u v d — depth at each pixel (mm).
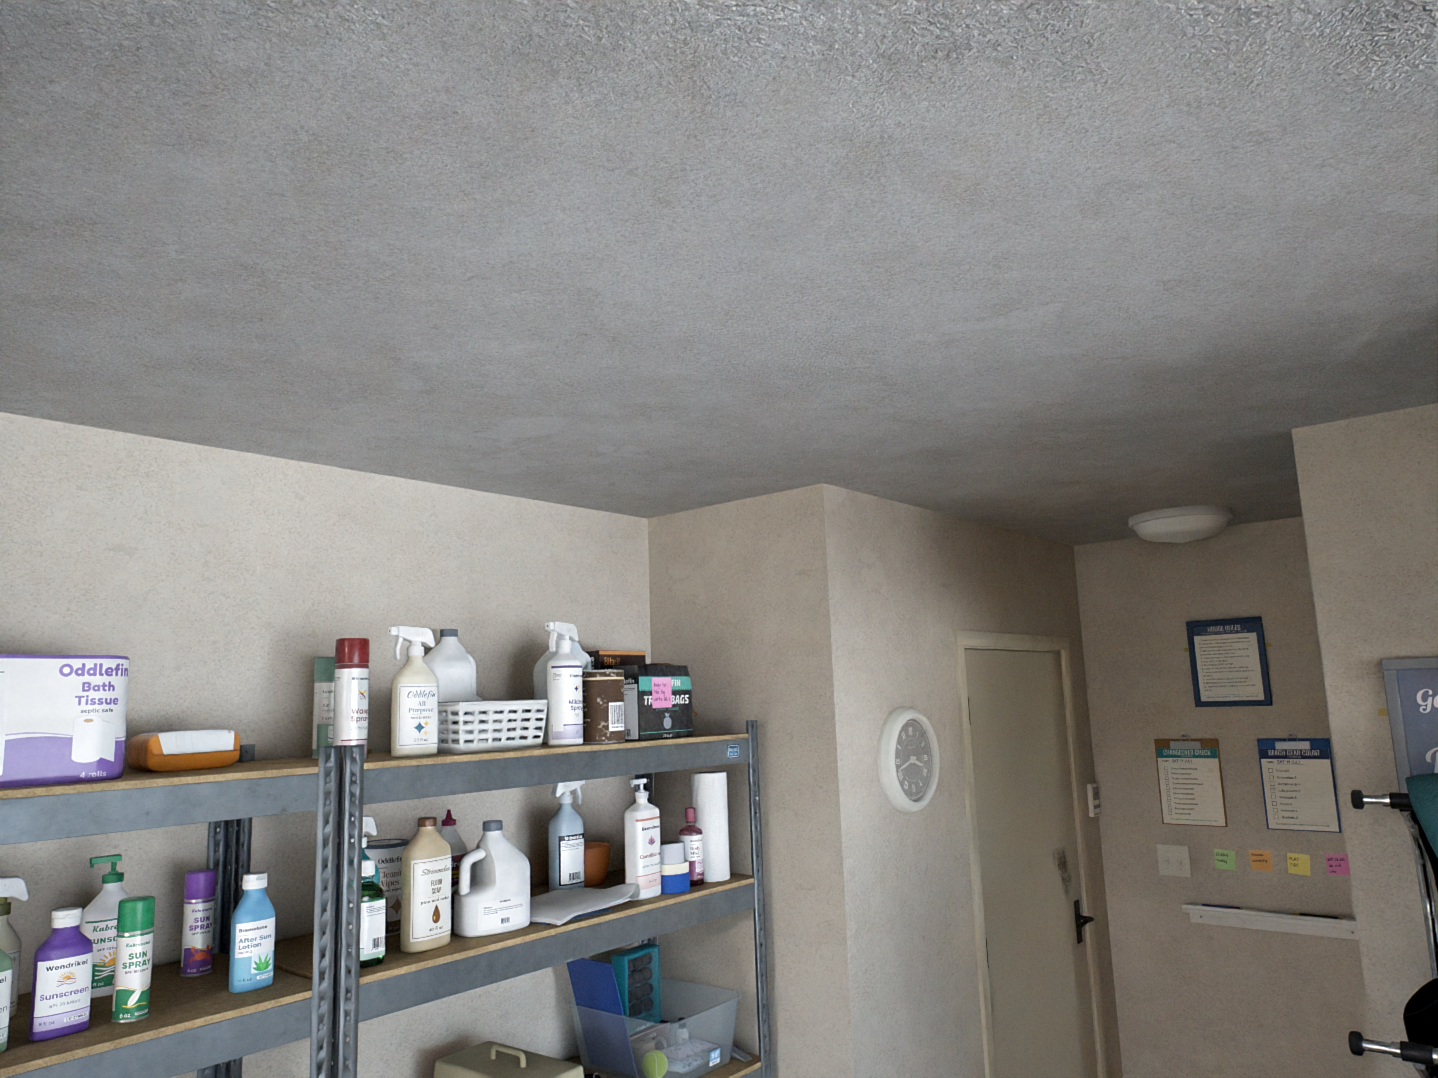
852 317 1548
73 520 1931
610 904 2299
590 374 1770
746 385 1864
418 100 959
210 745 1833
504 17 848
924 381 1878
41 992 1502
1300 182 1178
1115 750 3924
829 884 2594
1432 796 1832
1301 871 3473
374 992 1805
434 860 2005
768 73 937
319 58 892
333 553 2335
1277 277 1453
